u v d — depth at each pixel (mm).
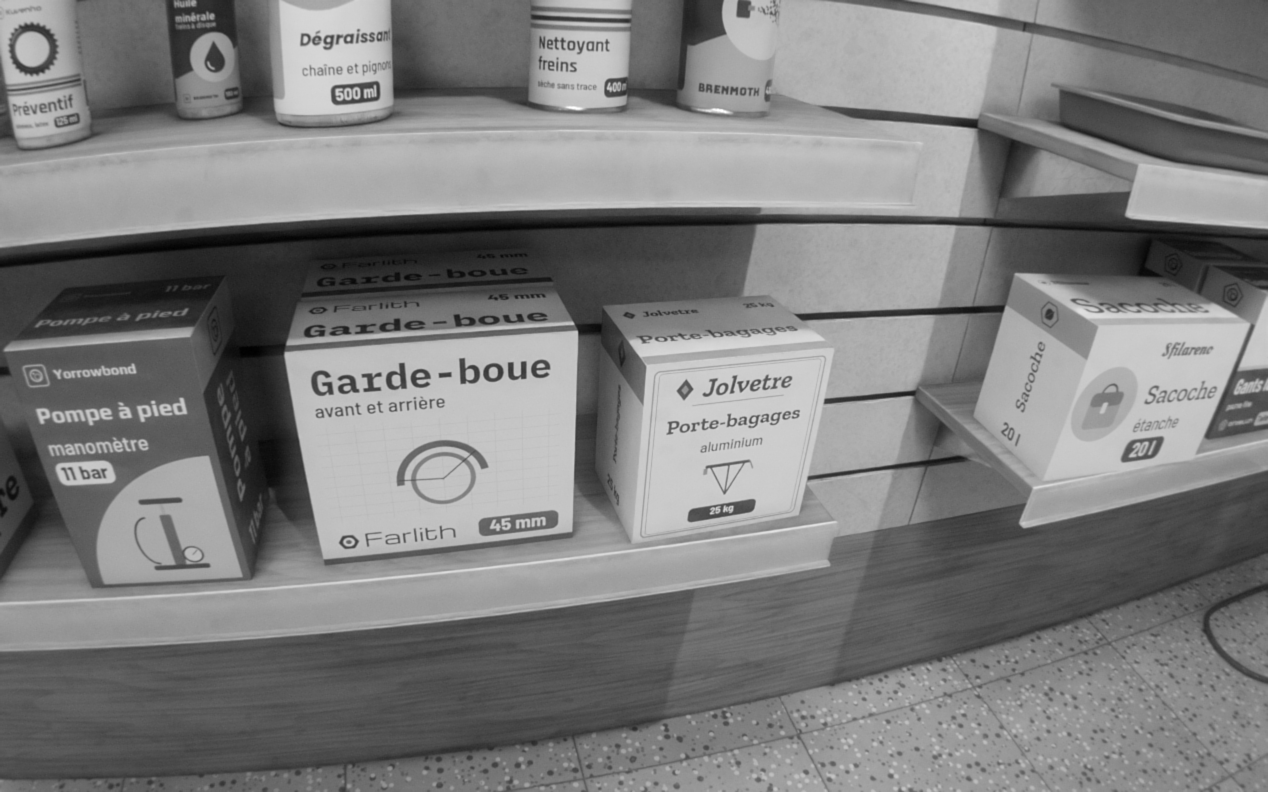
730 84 466
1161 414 651
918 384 817
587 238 643
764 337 538
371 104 398
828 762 945
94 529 452
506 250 615
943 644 1093
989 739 971
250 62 508
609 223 656
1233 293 691
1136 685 1044
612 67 447
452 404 486
